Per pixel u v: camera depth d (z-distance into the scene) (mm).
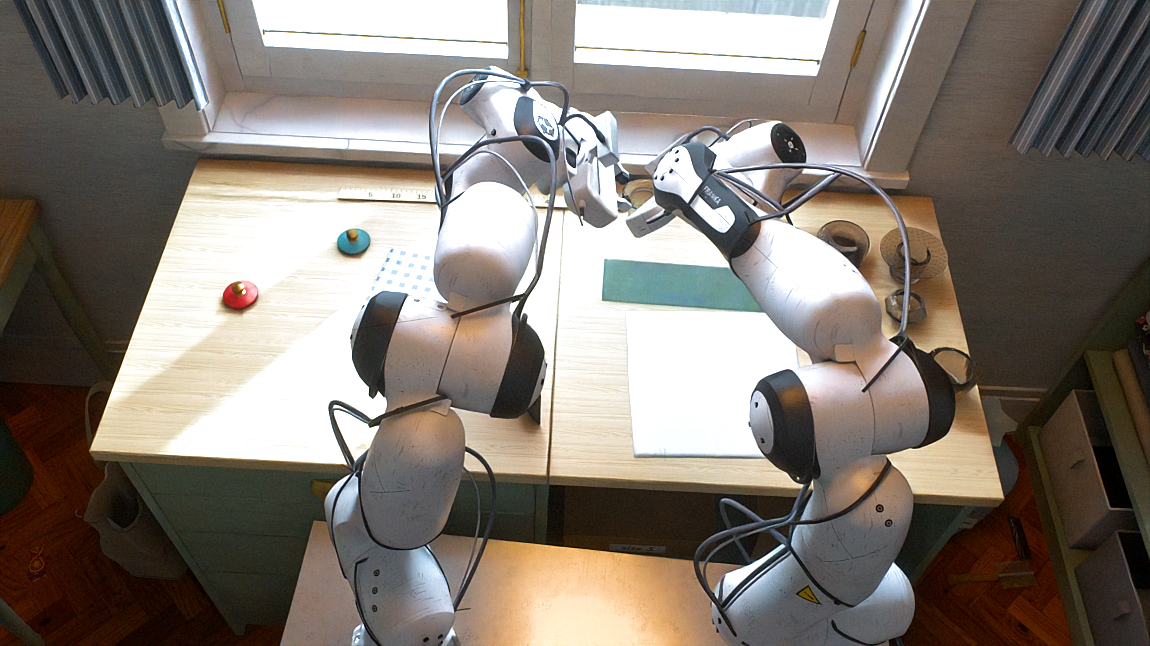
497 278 1080
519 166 1348
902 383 1029
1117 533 2225
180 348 1716
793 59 1926
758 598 1198
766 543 1915
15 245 2039
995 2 1663
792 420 1010
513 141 1335
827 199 1986
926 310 1827
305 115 2003
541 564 1634
